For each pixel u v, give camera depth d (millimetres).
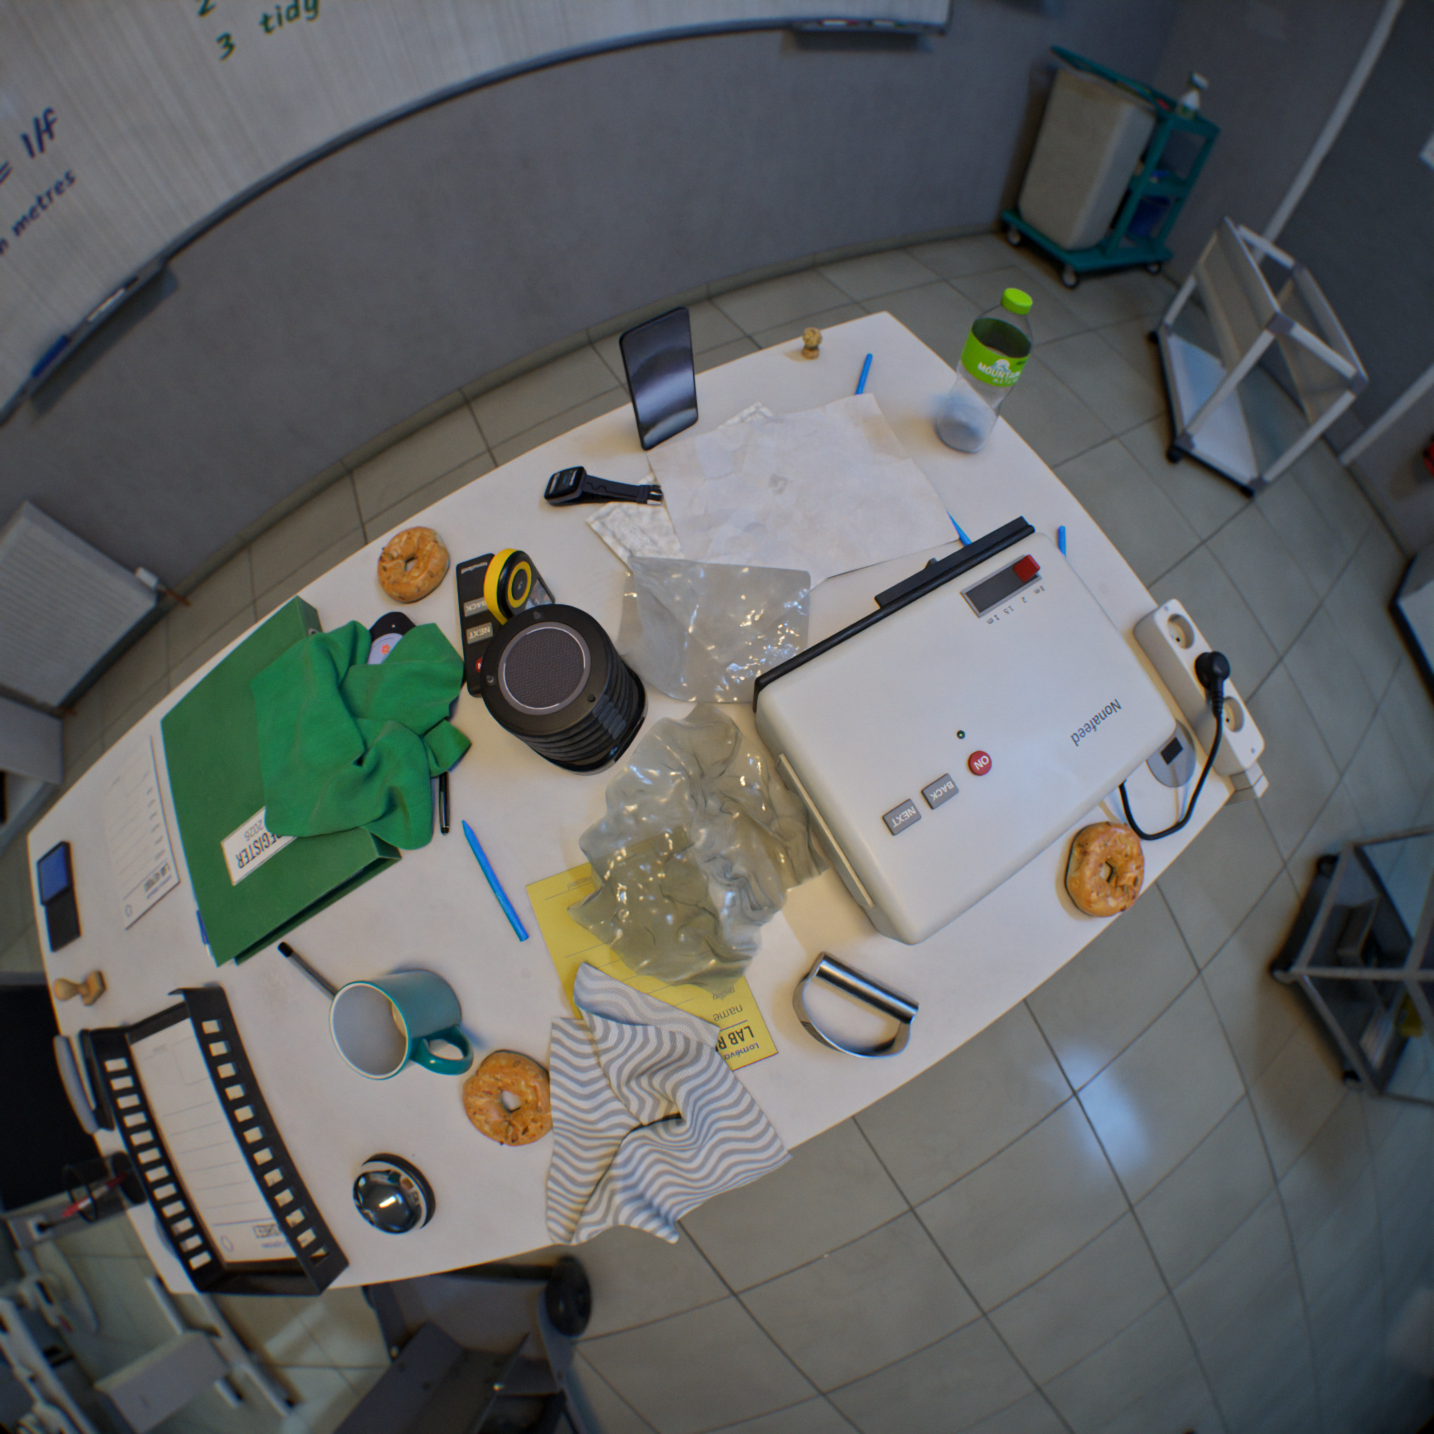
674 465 589
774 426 601
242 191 686
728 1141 393
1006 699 400
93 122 304
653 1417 720
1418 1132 650
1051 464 1481
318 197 828
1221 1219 769
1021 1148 943
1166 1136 897
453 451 1577
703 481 580
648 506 574
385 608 559
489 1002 437
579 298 1518
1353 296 1050
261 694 492
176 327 845
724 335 1678
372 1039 380
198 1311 698
